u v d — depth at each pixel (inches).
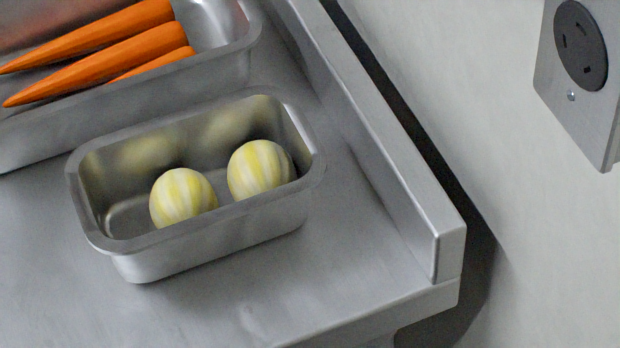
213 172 32.07
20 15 34.97
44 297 29.65
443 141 30.81
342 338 29.25
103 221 30.97
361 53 35.34
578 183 23.43
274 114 31.09
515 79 24.76
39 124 31.40
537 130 24.56
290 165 30.28
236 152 30.51
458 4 26.40
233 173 30.14
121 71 34.34
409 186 28.56
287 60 35.20
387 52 32.81
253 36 32.29
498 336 31.84
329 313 28.90
